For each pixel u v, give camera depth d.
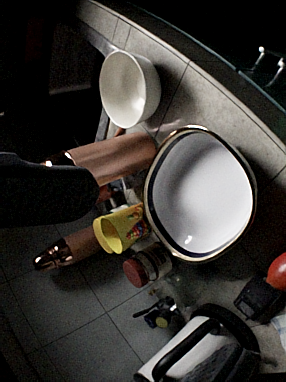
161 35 0.386
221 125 0.344
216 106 0.339
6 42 0.945
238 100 0.307
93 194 0.105
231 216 0.369
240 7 0.934
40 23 0.679
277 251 0.330
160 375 0.329
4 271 0.617
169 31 0.419
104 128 0.606
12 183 0.073
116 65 0.422
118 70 0.435
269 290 0.330
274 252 0.335
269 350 0.389
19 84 1.114
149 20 0.437
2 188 0.072
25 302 0.587
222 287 0.458
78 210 0.105
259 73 0.420
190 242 0.448
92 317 0.620
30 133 0.942
